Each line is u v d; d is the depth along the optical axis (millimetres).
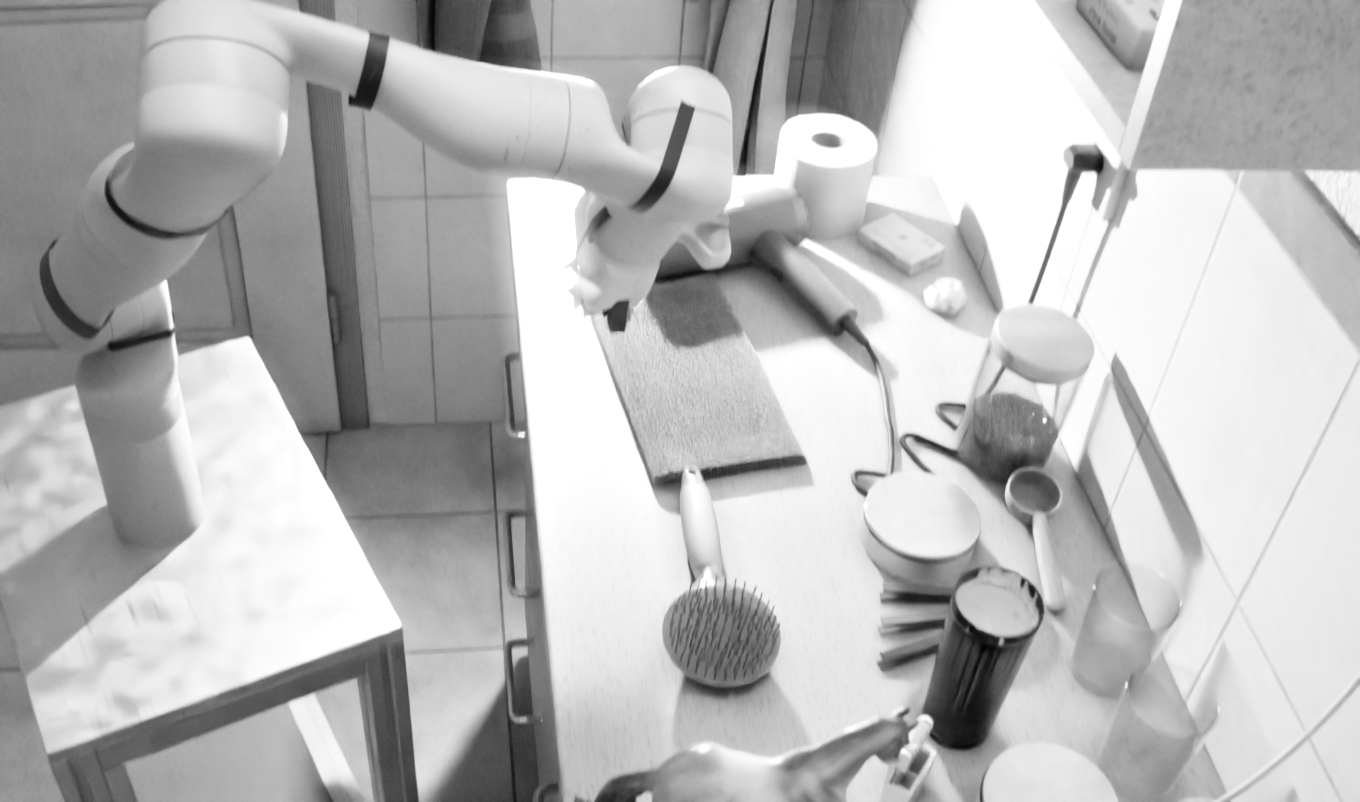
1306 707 980
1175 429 1162
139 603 1316
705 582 1163
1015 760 1060
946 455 1360
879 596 1220
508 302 2457
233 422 1509
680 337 1452
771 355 1455
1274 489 1016
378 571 2348
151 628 1295
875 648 1177
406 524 2432
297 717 1943
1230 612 1082
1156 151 797
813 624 1192
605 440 1344
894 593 1209
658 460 1312
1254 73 769
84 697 1232
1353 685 789
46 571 1336
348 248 2331
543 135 904
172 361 1249
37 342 2366
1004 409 1354
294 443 1492
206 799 1721
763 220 1520
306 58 870
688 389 1393
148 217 923
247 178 858
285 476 1455
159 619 1304
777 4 1944
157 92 813
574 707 1113
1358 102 791
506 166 914
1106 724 1132
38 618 1293
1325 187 950
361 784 2041
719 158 947
